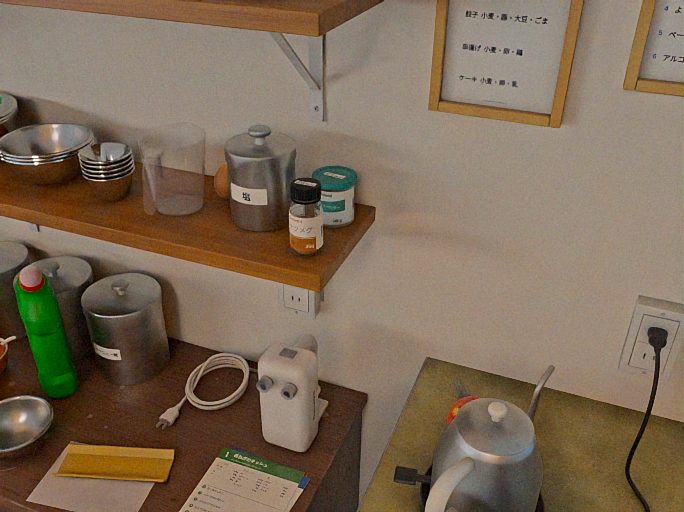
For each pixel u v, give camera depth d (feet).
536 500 2.690
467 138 3.068
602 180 2.928
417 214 3.359
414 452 3.174
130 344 3.965
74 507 3.348
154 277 4.313
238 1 2.447
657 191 2.861
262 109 3.403
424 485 2.926
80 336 4.246
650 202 2.895
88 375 4.189
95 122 3.866
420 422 3.341
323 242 3.101
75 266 4.275
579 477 3.056
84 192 3.521
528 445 2.556
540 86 2.809
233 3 2.415
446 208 3.282
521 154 3.008
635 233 2.986
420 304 3.621
